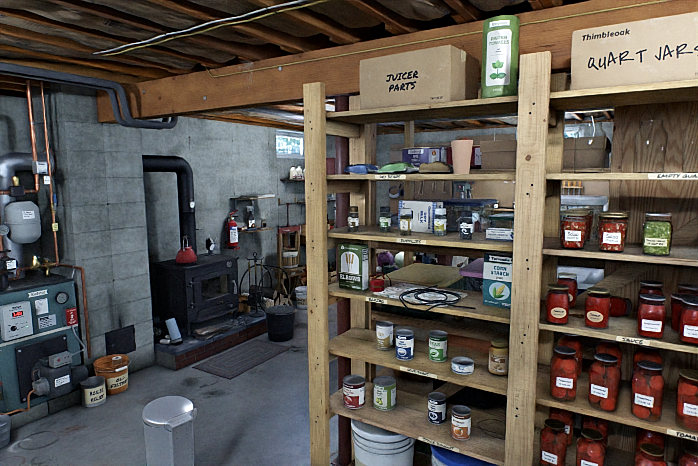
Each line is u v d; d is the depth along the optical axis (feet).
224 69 9.004
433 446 6.349
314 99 6.344
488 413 7.336
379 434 6.699
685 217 5.691
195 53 7.875
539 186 4.931
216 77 9.142
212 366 13.076
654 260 4.559
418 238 5.961
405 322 7.948
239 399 11.187
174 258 15.642
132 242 12.468
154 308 15.105
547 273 6.110
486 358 6.465
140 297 12.773
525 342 5.190
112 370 11.328
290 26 6.867
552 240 5.714
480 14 6.515
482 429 6.341
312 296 6.744
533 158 4.932
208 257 15.287
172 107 9.936
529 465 5.318
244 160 18.102
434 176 5.680
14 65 8.198
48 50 7.730
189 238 14.816
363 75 6.129
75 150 11.078
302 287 19.269
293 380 12.205
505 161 6.824
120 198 12.107
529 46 6.061
